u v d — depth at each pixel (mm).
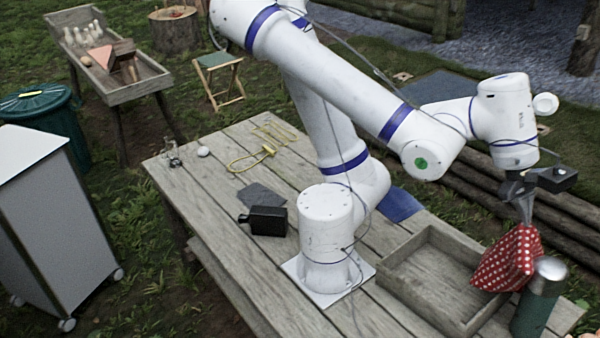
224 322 2092
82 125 3867
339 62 951
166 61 4995
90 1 7772
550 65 4146
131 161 3322
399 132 902
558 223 2180
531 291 1007
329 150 1233
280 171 1803
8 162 1767
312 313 1232
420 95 3061
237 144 2002
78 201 2005
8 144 1891
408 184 2834
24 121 2806
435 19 4676
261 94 4088
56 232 1928
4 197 1679
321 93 969
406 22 5222
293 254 1421
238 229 1538
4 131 1995
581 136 2502
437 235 1353
